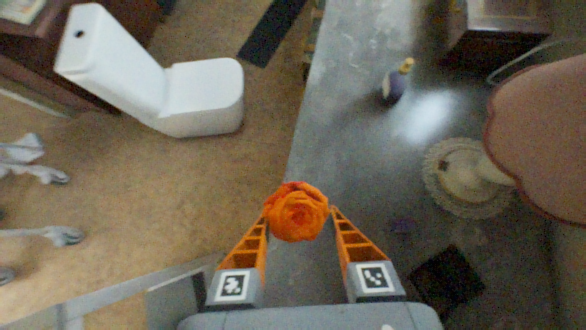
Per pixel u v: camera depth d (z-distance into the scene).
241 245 0.169
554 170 0.204
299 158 0.465
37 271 1.311
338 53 0.532
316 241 0.416
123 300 1.223
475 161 0.400
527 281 0.369
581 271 0.344
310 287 0.395
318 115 0.490
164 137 1.492
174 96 1.121
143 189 1.399
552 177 0.206
